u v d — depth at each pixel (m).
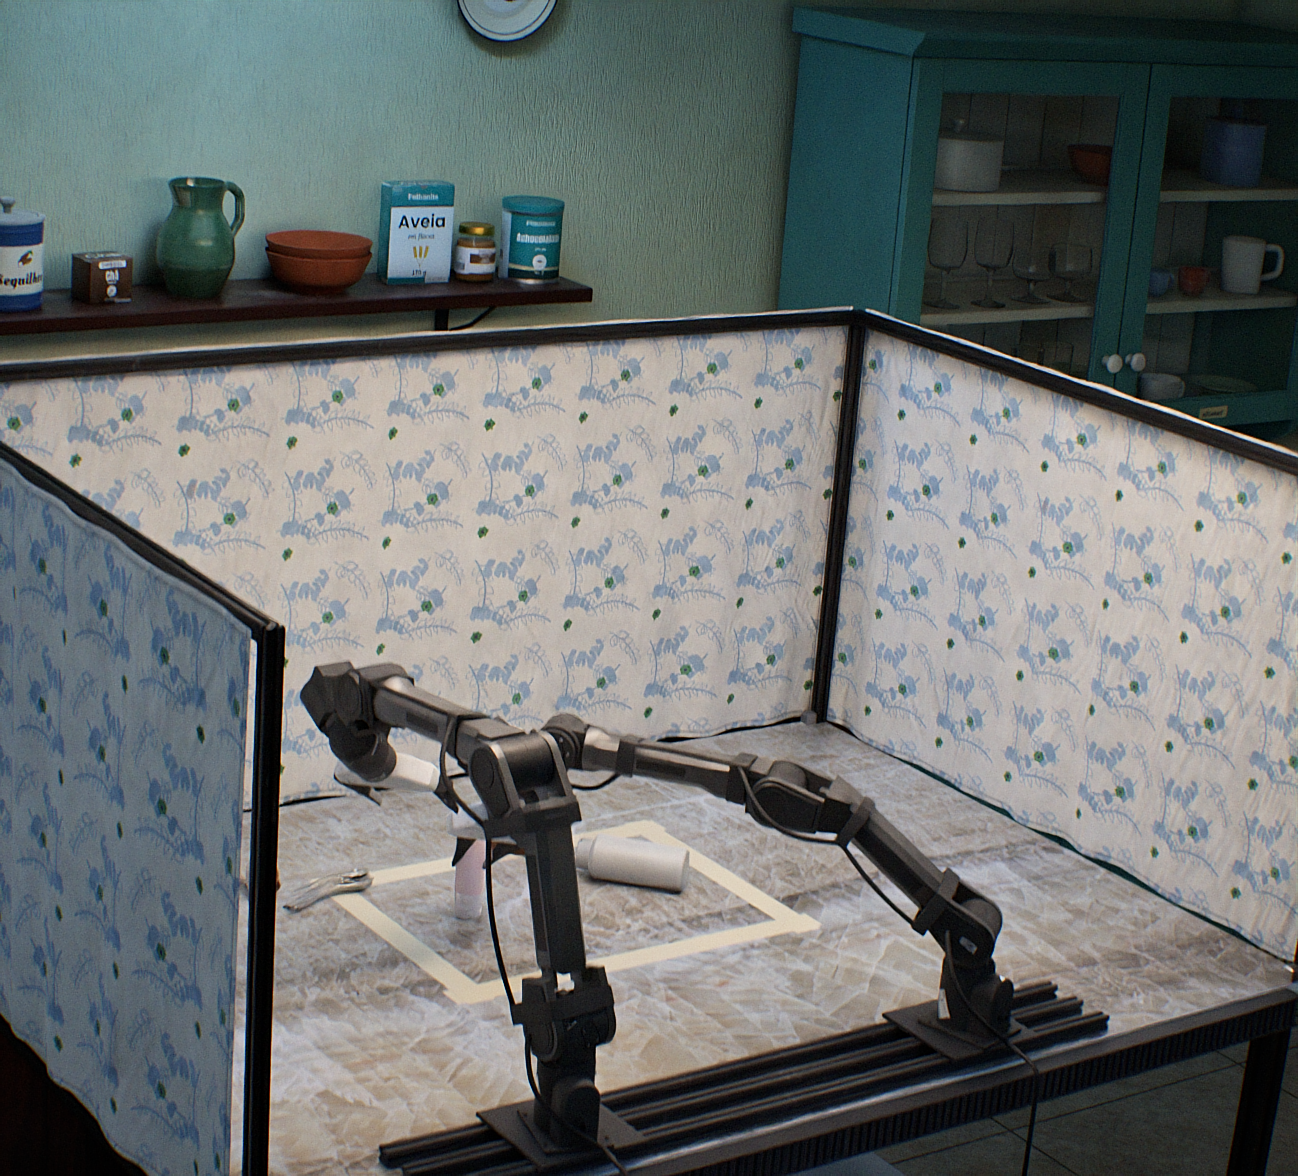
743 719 4.309
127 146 4.143
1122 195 4.826
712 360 4.069
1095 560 3.832
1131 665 3.791
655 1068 3.161
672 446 4.064
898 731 4.222
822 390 4.207
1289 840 3.559
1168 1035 3.348
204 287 4.123
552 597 4.017
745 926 3.570
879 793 4.073
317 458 3.732
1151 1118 5.030
